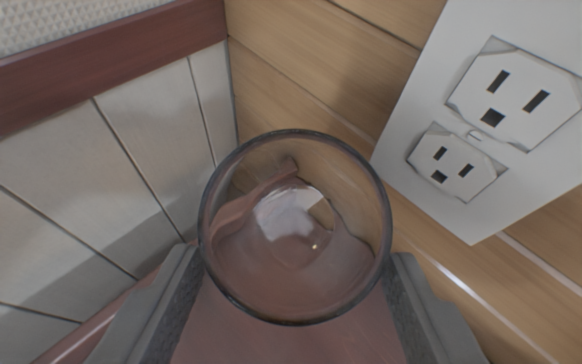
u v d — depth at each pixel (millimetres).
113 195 294
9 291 278
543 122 94
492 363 251
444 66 109
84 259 324
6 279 267
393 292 109
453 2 95
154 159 303
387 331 255
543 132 96
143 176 310
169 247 442
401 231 240
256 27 227
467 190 130
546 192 108
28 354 363
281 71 236
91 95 210
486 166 117
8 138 195
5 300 282
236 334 246
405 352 96
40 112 193
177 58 240
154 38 216
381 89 174
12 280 272
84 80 200
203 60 268
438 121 124
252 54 255
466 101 108
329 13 171
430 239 219
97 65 200
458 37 100
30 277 286
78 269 328
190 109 294
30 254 268
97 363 72
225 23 252
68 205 263
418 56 148
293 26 198
